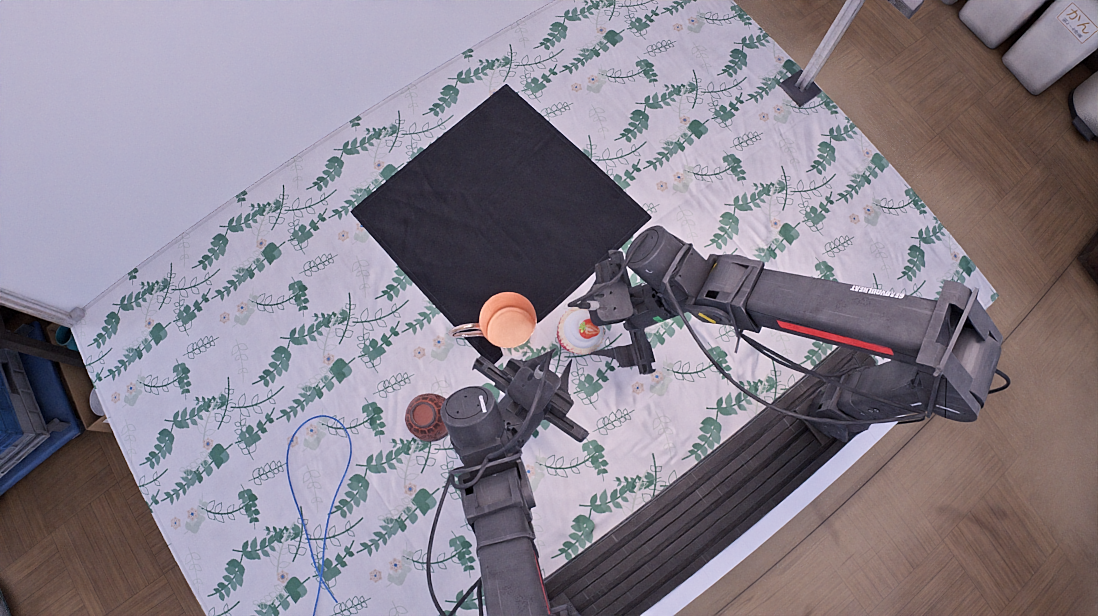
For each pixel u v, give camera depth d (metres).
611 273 0.786
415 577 0.849
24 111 0.608
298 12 0.784
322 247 0.990
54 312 0.897
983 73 1.969
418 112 1.059
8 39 0.528
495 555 0.533
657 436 0.905
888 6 2.044
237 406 0.917
